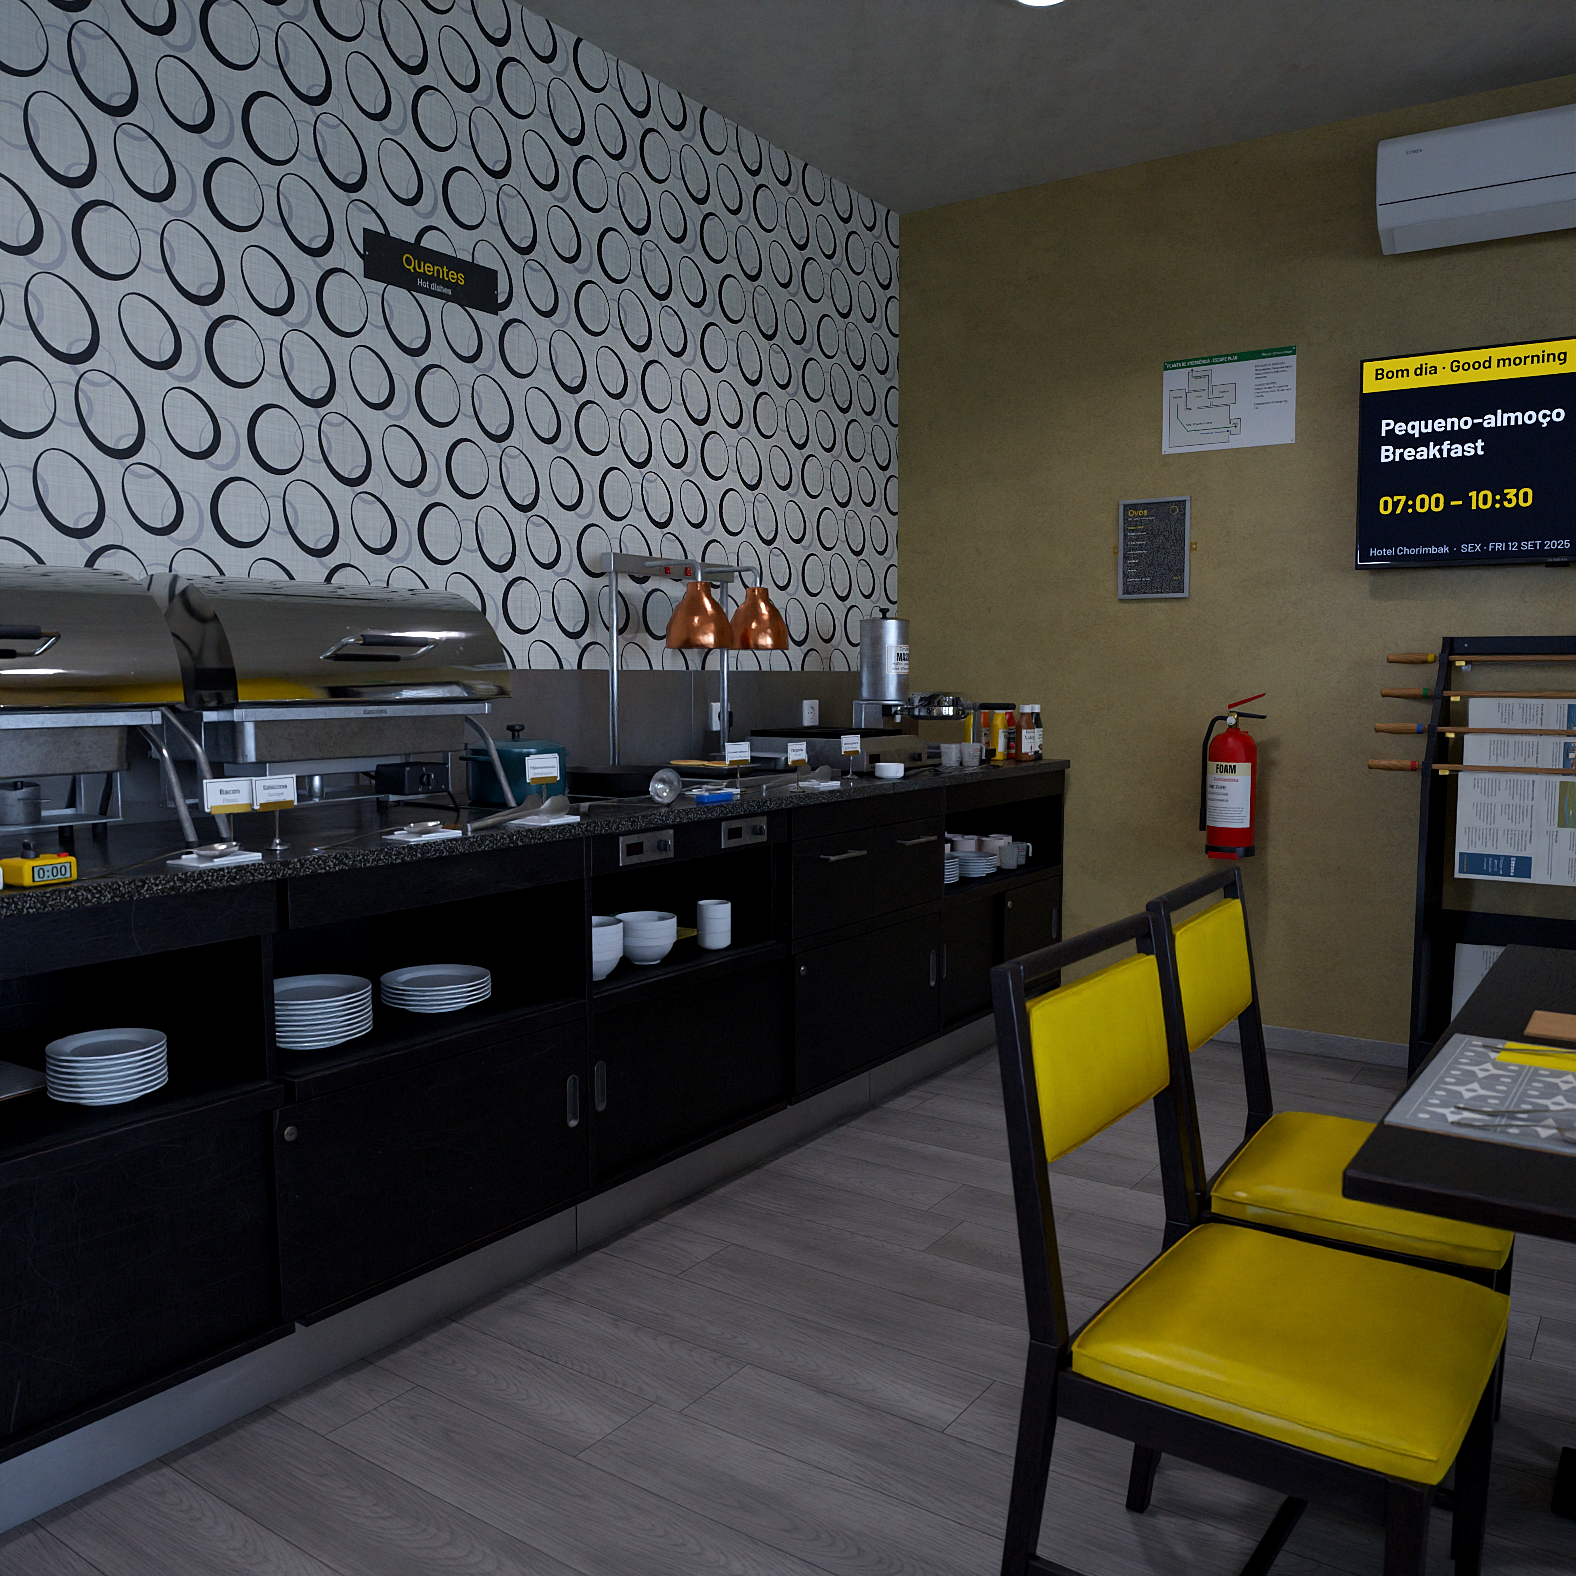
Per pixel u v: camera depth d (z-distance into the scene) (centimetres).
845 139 410.4
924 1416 211.6
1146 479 434.4
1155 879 442.5
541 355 338.1
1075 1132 152.7
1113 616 444.2
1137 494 436.5
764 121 396.8
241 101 265.6
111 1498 187.7
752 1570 174.1
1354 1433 127.8
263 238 271.7
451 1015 250.7
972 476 469.9
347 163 287.3
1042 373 452.1
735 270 401.9
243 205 267.5
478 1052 242.0
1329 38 340.2
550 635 346.1
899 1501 189.2
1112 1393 142.4
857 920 348.2
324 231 283.6
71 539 242.9
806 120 396.1
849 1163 324.0
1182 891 198.7
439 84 306.4
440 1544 179.0
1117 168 431.8
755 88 374.0
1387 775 398.7
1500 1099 132.6
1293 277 403.3
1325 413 401.1
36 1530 179.8
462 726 263.7
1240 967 216.2
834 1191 306.2
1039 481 455.7
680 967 292.9
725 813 295.9
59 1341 182.4
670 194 375.6
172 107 253.6
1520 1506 185.3
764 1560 176.2
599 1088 274.7
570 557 350.6
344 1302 219.6
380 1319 232.2
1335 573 403.0
